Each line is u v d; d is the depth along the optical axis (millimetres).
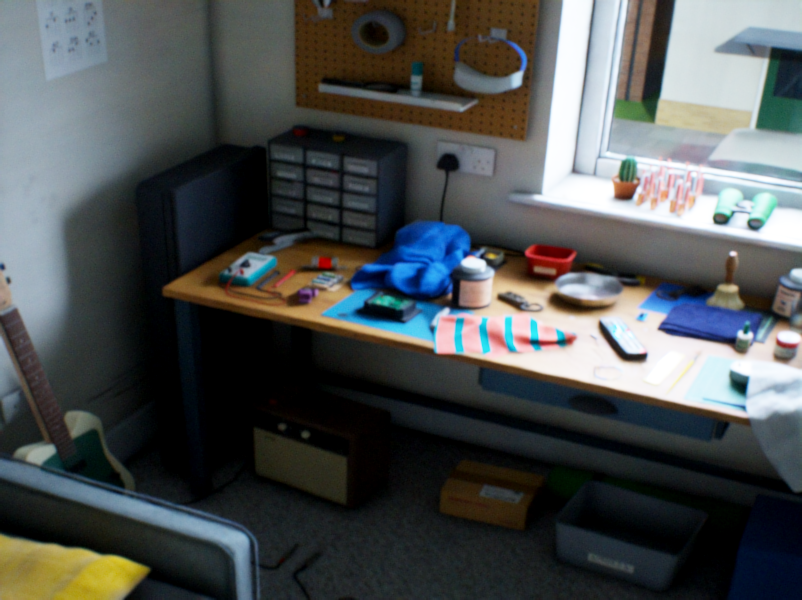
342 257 3126
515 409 3488
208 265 3064
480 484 3264
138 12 2959
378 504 3320
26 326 2950
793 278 2820
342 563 3087
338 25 3052
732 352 2703
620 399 2572
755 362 2583
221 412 3413
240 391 3473
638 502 3160
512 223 3172
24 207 2816
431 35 2961
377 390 3557
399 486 3399
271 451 3322
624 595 2995
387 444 3305
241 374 3448
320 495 3310
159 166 3228
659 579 2982
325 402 3240
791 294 2815
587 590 3010
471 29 2910
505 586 3018
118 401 3390
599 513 3232
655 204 3003
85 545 2528
